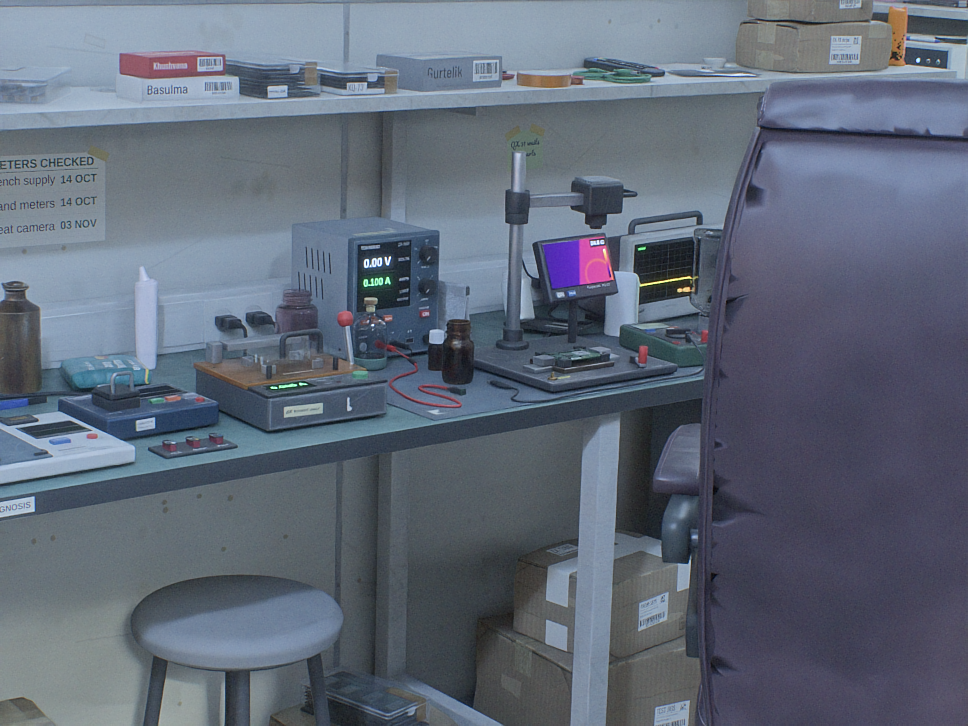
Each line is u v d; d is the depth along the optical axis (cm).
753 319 221.4
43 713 287.4
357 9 327.8
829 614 232.4
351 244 304.1
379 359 304.0
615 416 300.3
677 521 238.3
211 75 285.1
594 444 300.4
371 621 354.8
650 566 339.4
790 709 238.4
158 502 322.8
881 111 218.3
